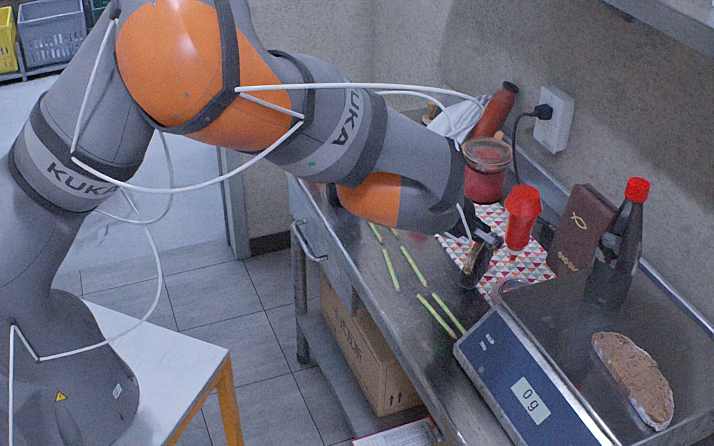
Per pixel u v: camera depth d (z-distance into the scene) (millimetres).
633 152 1208
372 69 2286
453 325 1178
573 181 1401
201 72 591
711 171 1038
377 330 1675
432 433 1682
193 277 2483
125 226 2726
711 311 1099
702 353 970
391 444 1656
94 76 650
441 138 891
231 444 1359
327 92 738
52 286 2432
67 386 968
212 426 1959
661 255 1194
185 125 615
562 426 918
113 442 1045
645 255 1236
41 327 881
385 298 1232
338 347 1920
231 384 1256
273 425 1967
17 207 820
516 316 1039
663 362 958
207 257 2575
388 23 2082
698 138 1050
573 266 1220
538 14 1376
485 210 1442
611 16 1174
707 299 1103
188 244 2636
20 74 3822
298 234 1540
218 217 2777
